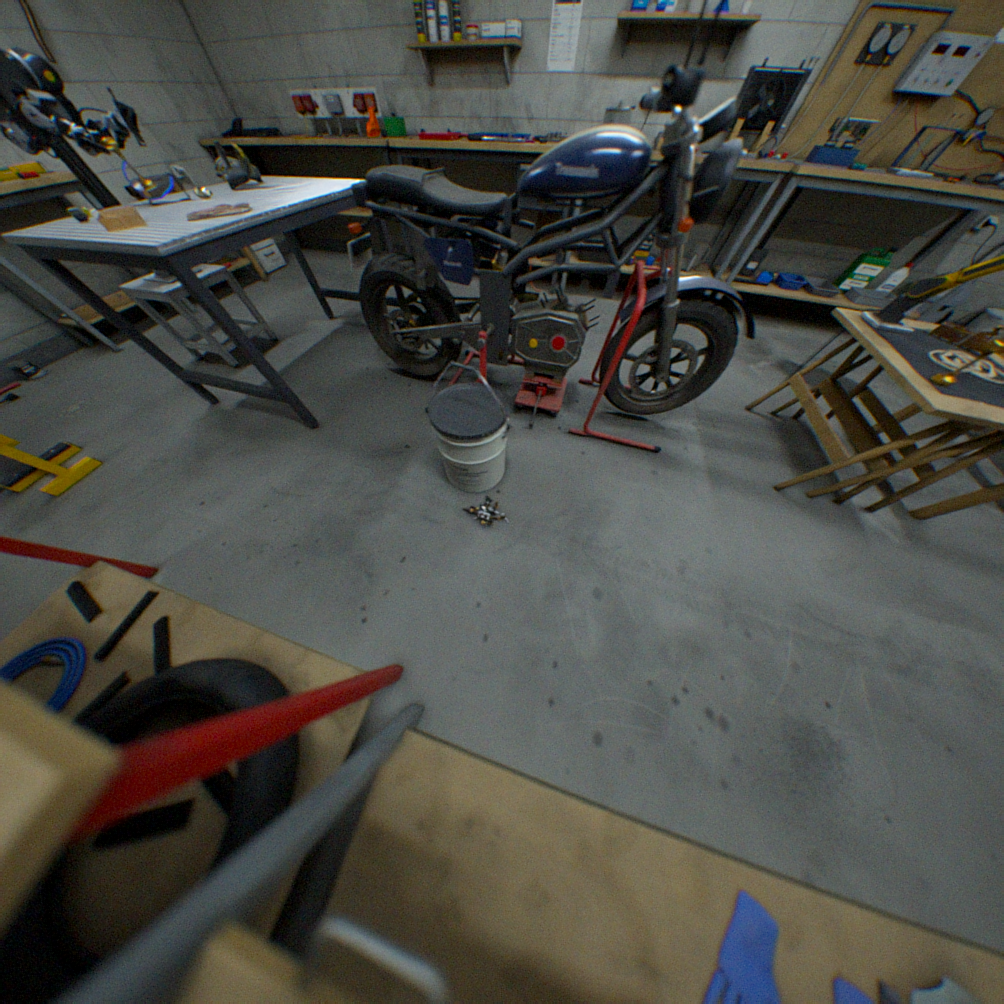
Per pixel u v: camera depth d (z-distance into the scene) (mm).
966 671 838
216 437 1379
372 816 541
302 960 537
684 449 1372
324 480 1231
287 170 2570
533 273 923
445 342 1355
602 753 729
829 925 467
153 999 139
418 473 1260
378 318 1388
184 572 986
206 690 564
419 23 1625
